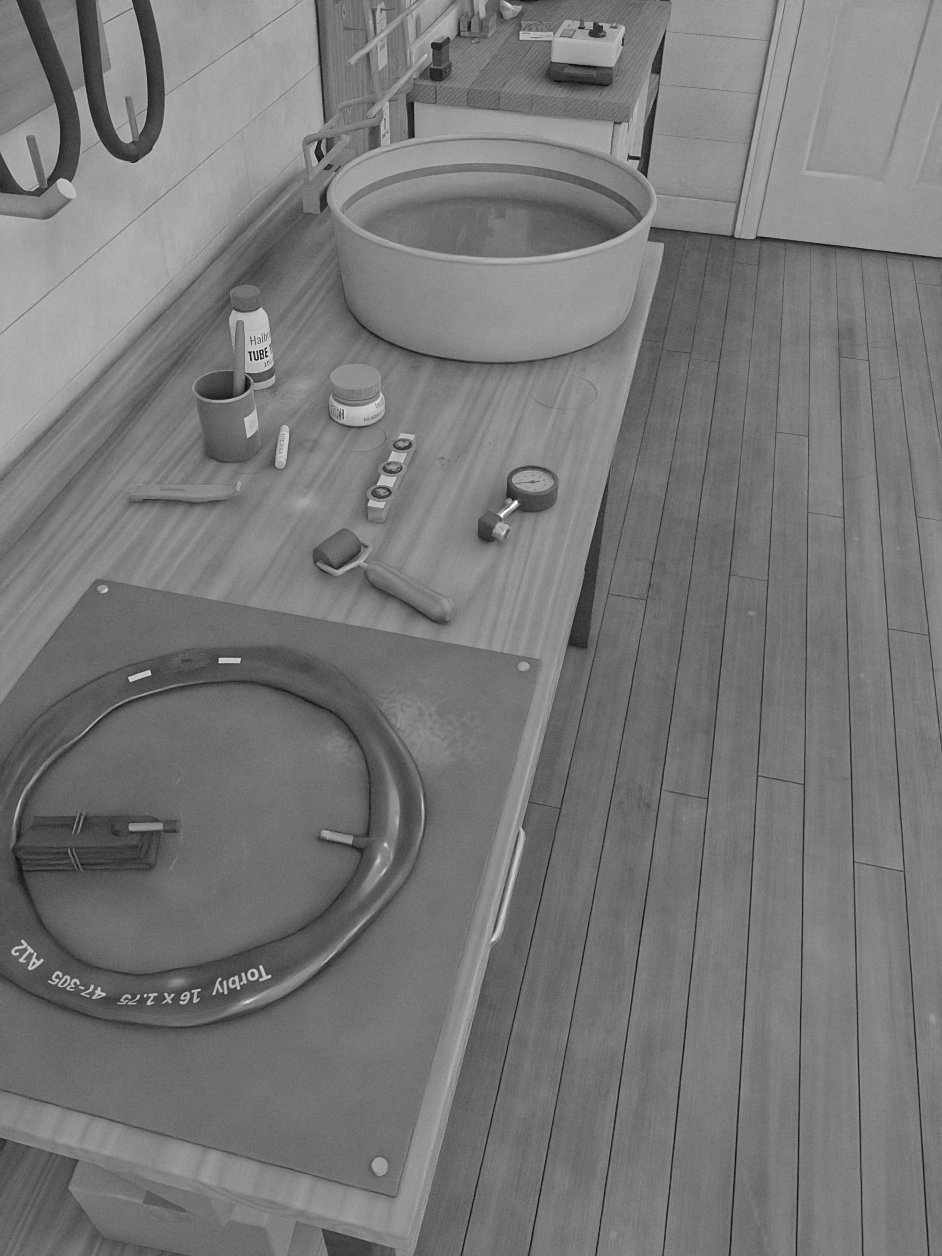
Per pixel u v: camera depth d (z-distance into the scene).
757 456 2.817
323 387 1.359
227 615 1.038
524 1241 1.432
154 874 0.821
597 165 1.576
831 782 2.019
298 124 1.724
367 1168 0.667
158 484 1.200
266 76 1.576
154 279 1.360
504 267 1.298
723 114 3.590
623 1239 1.435
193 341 1.438
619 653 2.264
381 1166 0.666
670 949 1.756
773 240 3.833
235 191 1.543
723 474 2.754
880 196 3.648
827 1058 1.625
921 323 3.389
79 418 1.197
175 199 1.377
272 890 0.813
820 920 1.801
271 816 0.864
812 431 2.912
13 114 1.007
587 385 1.374
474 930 0.796
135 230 1.294
